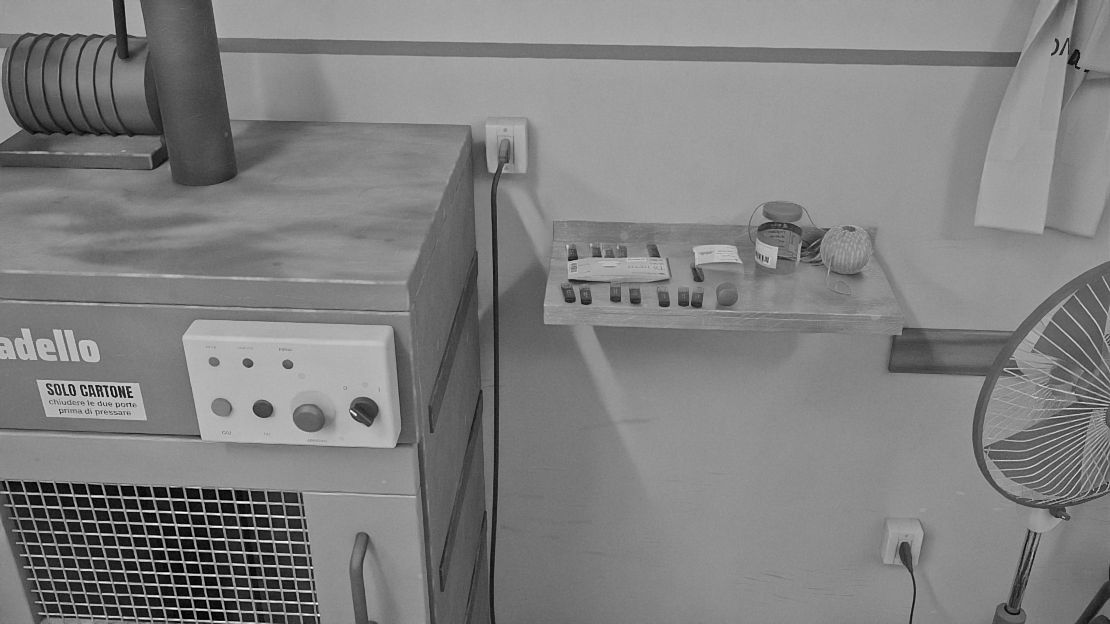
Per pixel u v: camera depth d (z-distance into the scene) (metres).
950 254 1.821
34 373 1.316
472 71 1.717
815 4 1.634
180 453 1.362
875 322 1.623
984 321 1.879
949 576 2.163
